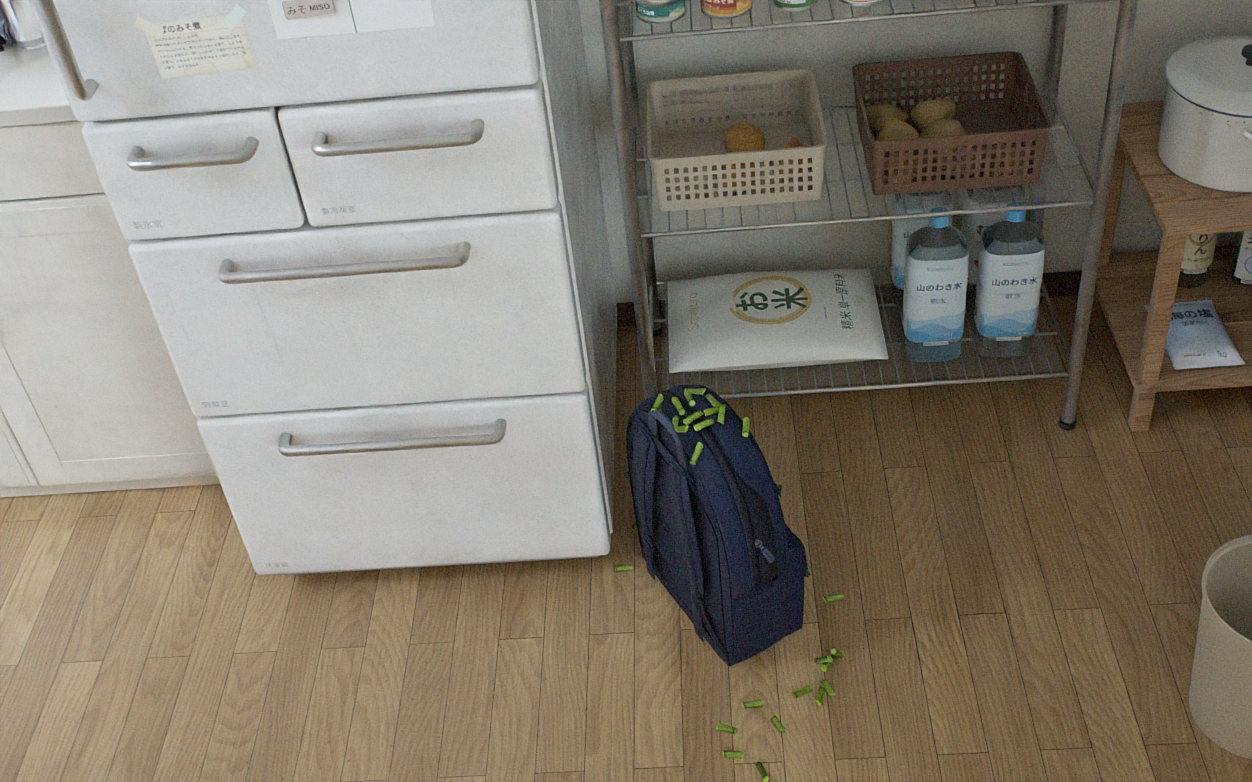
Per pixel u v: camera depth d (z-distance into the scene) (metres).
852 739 2.143
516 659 2.321
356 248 1.976
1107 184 2.257
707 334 2.614
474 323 2.061
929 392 2.713
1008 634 2.262
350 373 2.126
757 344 2.585
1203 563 2.333
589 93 2.569
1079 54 2.546
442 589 2.453
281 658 2.372
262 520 2.337
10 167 2.204
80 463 2.618
